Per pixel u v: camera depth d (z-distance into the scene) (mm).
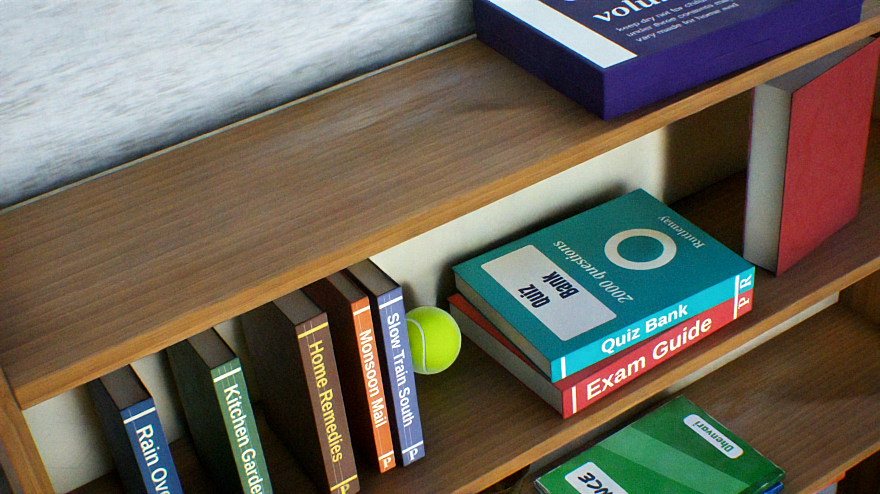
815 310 1646
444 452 1076
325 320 934
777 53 1014
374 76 1053
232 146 975
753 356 1589
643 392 1125
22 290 836
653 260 1180
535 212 1250
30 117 919
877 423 1468
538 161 911
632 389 1120
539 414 1104
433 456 1073
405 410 1032
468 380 1152
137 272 840
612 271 1172
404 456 1059
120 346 776
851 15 1038
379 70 1062
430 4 1077
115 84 945
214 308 803
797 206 1206
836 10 1024
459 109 990
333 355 955
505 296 1155
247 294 813
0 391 750
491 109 985
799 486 1398
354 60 1060
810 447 1446
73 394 1036
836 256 1256
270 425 1119
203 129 1007
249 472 964
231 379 909
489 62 1055
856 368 1552
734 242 1293
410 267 1187
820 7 1012
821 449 1442
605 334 1095
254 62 1005
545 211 1258
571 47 962
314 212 882
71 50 913
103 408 949
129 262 852
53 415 1034
